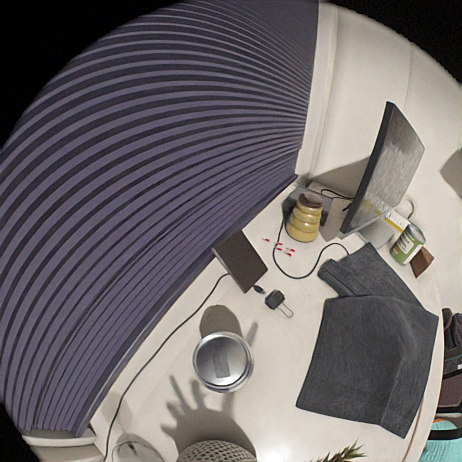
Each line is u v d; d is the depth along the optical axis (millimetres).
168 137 113
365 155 444
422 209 485
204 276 334
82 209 80
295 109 281
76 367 108
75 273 93
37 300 56
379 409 173
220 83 108
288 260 368
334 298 317
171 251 217
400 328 236
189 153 147
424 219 505
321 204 332
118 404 171
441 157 260
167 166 136
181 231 213
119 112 58
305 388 217
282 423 188
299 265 361
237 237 314
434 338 237
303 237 388
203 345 153
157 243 187
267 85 161
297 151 447
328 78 235
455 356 258
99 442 107
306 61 165
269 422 189
